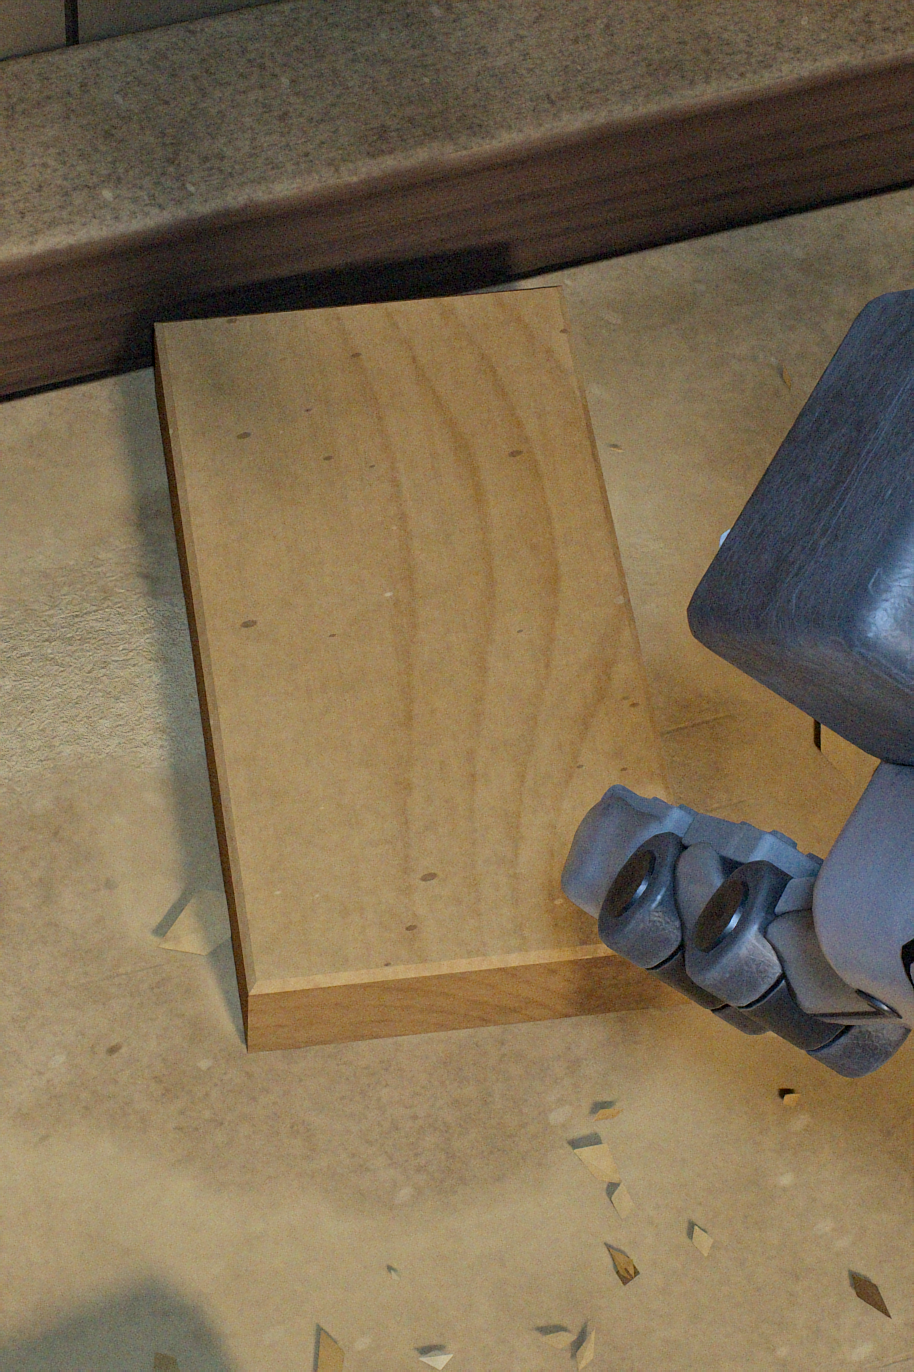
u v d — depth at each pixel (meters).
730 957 0.335
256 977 0.484
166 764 0.522
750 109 0.561
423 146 0.548
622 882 0.368
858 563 0.261
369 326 0.542
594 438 0.534
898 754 0.284
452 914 0.490
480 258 0.570
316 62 0.556
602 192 0.566
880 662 0.258
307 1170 0.490
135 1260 0.483
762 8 0.565
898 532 0.259
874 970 0.284
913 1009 0.284
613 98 0.554
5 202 0.540
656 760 0.504
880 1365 0.478
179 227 0.541
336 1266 0.483
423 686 0.509
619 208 0.571
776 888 0.337
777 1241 0.487
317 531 0.522
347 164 0.546
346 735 0.504
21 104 0.550
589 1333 0.479
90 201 0.540
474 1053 0.500
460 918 0.489
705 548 0.547
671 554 0.546
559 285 0.549
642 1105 0.497
